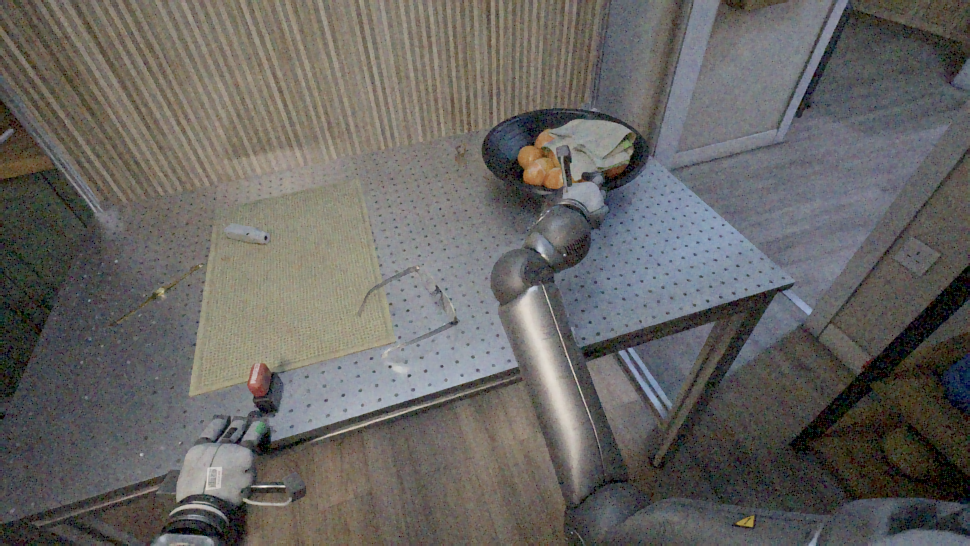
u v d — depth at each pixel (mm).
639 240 879
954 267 1198
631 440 1418
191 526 441
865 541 229
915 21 3326
